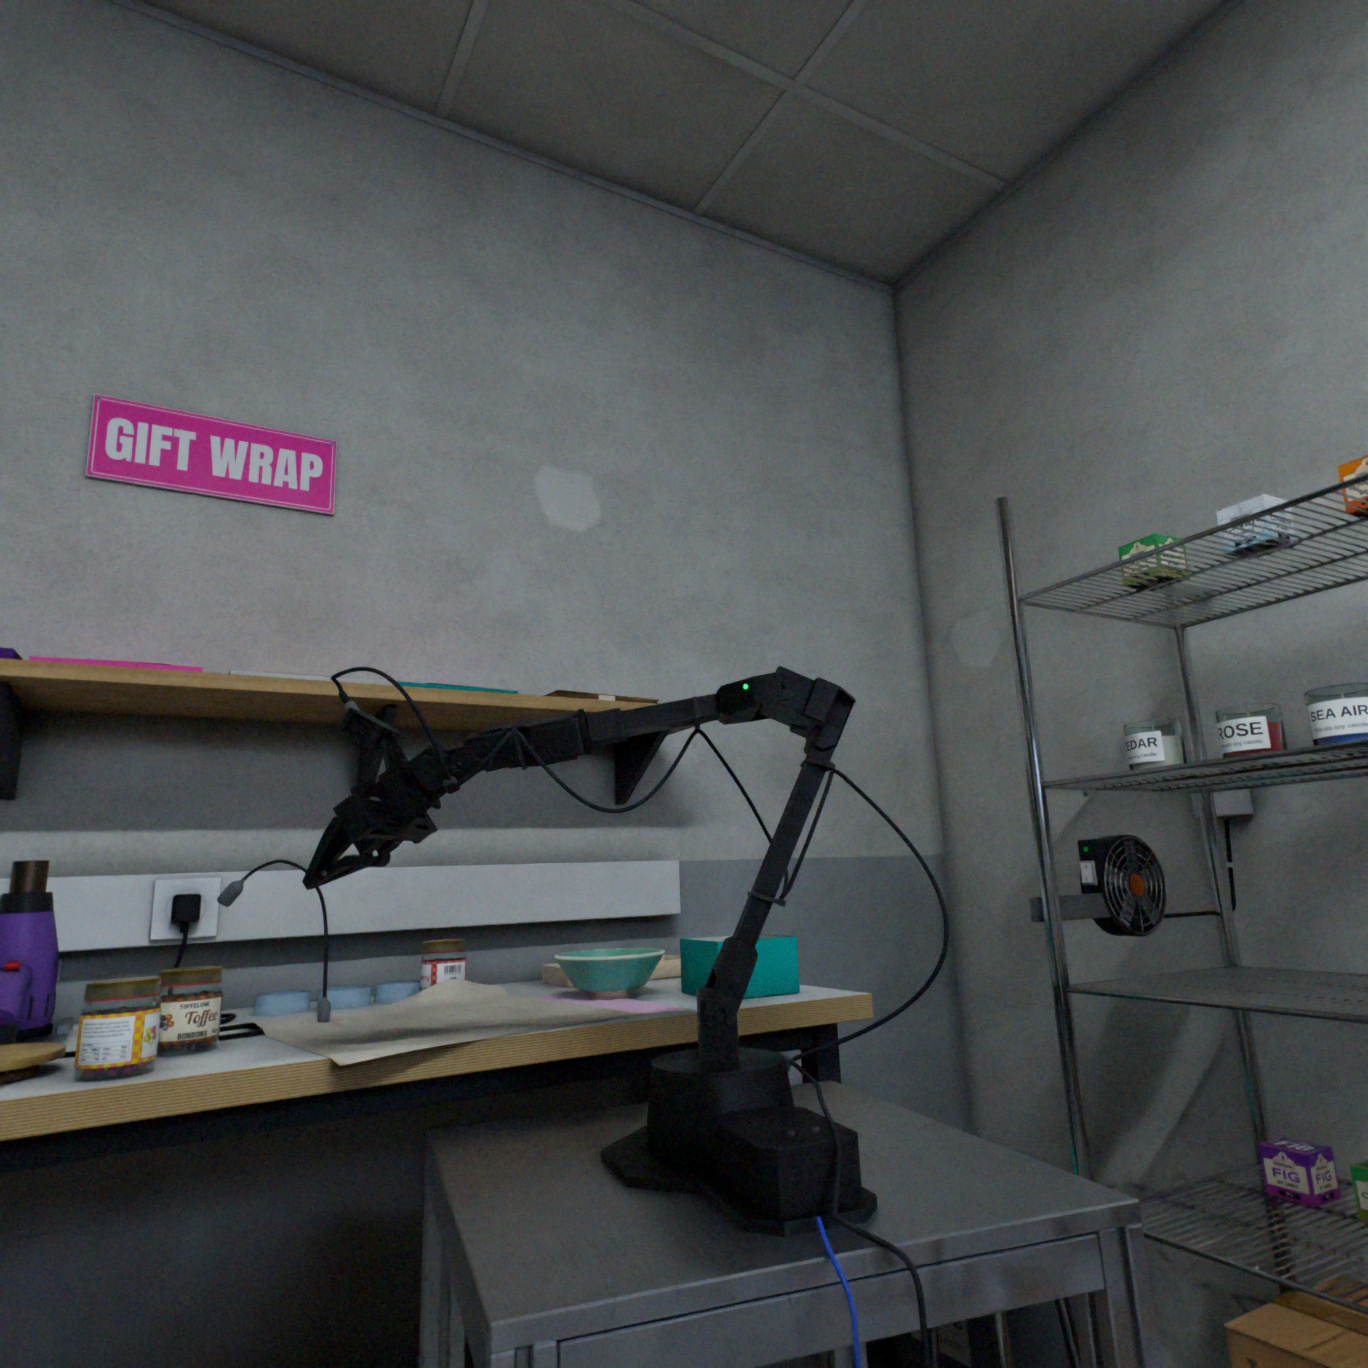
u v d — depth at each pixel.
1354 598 1.460
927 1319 0.626
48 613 1.388
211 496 1.531
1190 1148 1.621
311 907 1.431
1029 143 2.023
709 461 2.063
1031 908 1.315
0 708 1.189
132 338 1.525
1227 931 1.478
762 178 2.088
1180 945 1.660
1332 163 1.543
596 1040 1.063
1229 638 1.624
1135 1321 0.680
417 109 1.874
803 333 2.291
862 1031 0.828
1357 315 1.490
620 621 1.866
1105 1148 1.760
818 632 2.117
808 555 2.150
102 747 1.386
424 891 1.518
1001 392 2.123
